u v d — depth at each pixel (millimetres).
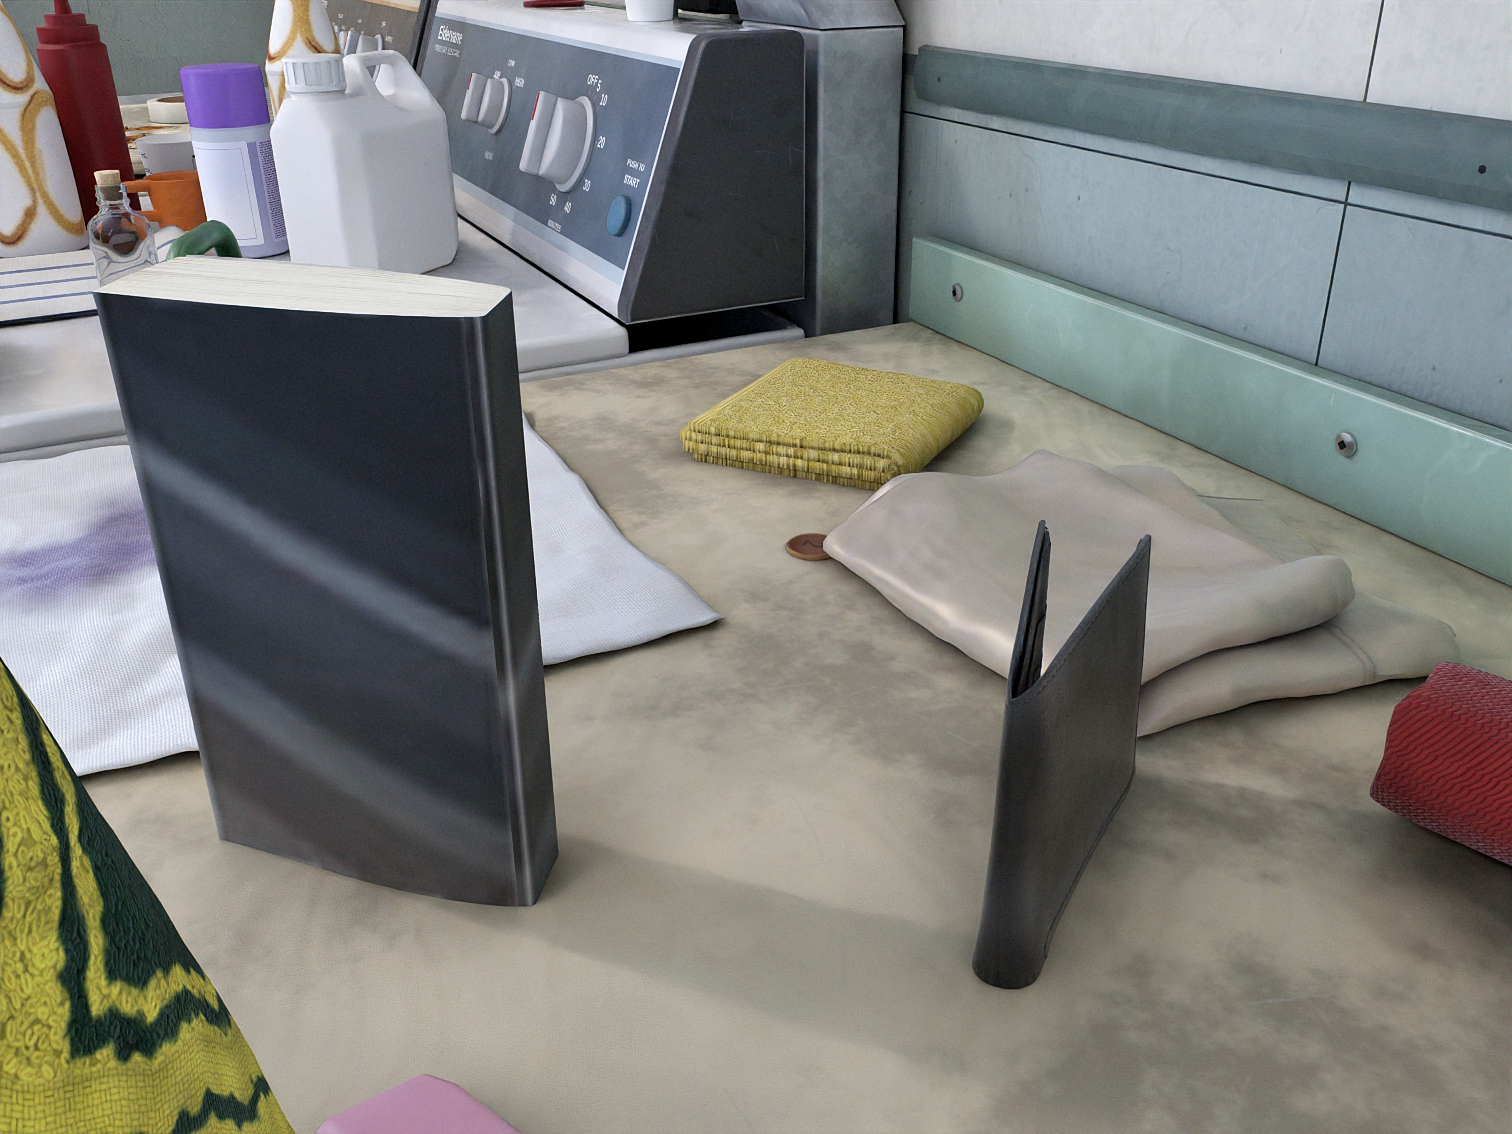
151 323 335
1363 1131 310
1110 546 559
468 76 1237
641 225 868
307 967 363
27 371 805
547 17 1078
